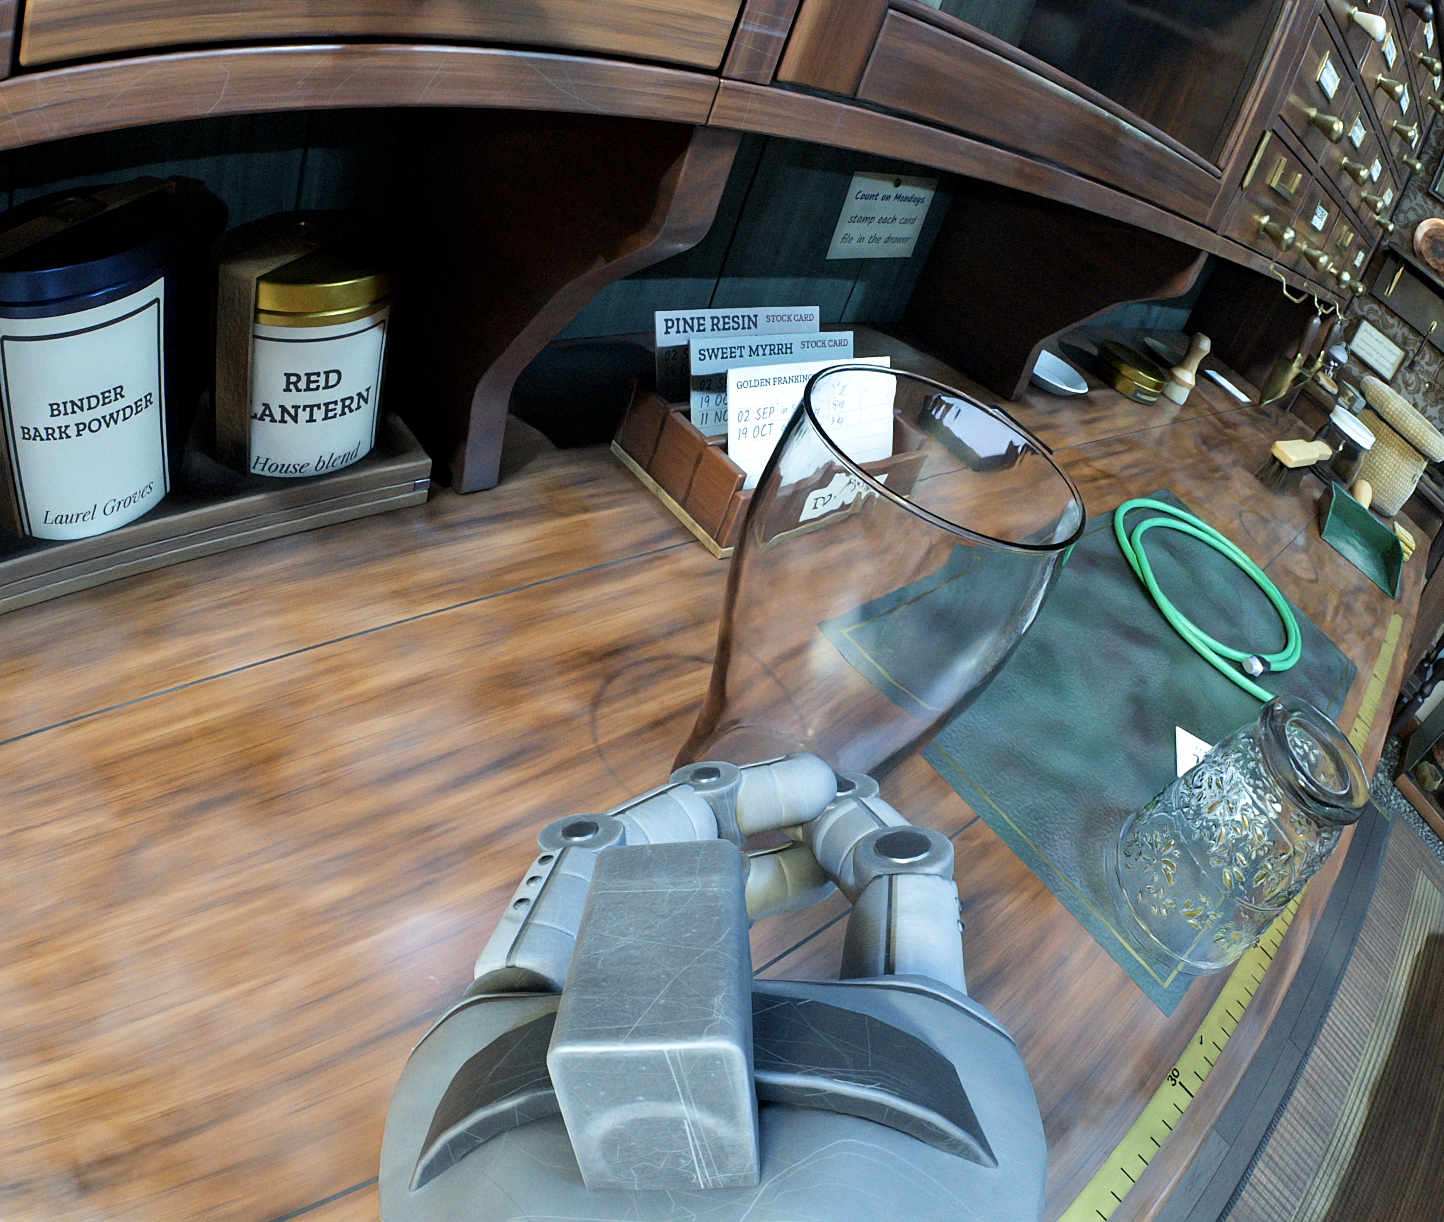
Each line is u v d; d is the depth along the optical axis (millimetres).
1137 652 472
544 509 408
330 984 222
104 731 251
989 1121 77
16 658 255
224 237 297
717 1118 59
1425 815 2083
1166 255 550
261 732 275
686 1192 61
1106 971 300
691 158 239
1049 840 344
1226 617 545
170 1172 162
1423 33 558
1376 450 920
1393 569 765
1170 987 300
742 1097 58
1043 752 384
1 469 245
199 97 138
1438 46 624
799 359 461
